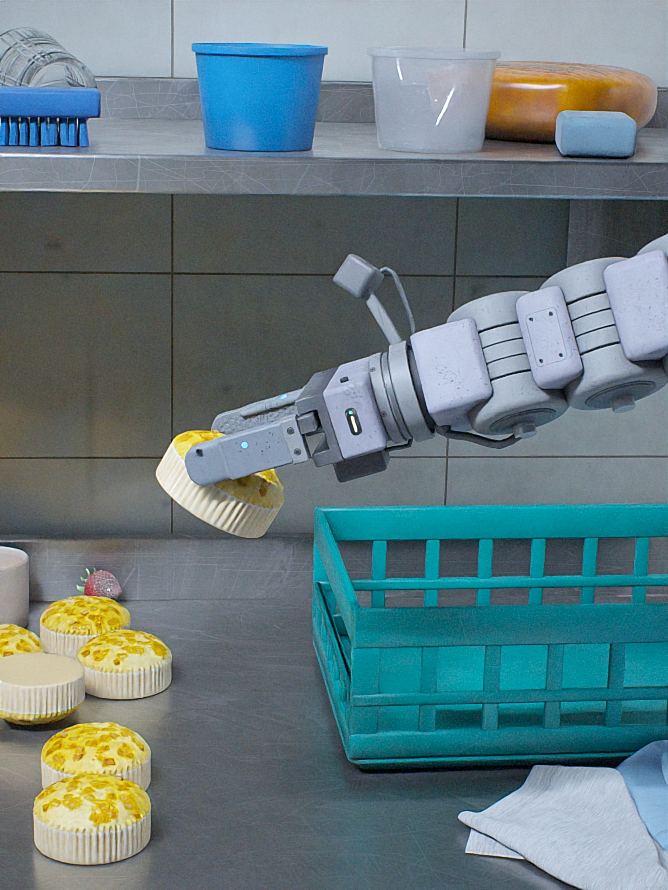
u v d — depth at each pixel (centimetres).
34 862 133.2
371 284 121.4
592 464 195.2
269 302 187.0
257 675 170.5
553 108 158.2
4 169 141.5
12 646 165.2
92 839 132.4
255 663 173.5
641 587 179.4
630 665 171.0
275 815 141.8
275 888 130.2
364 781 148.3
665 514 177.5
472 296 189.0
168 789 145.9
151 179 142.9
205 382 188.5
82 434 188.5
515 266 188.7
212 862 133.9
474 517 175.2
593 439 194.5
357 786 147.3
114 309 185.5
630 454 195.4
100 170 142.3
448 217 186.6
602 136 148.1
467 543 192.4
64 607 175.1
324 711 162.4
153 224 183.6
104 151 143.8
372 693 147.2
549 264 189.0
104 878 131.1
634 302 114.5
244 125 146.4
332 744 155.4
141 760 144.2
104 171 142.4
